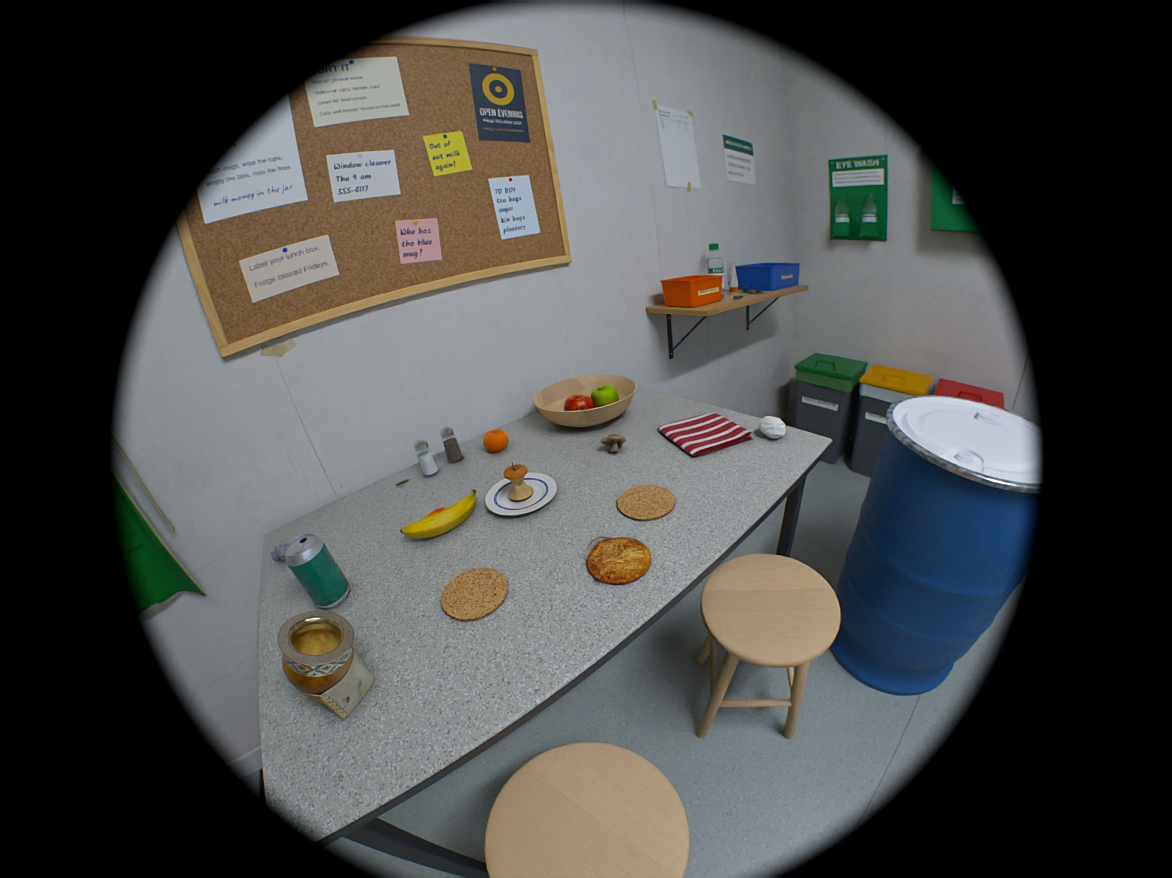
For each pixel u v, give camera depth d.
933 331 1.427
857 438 1.696
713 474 0.705
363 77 0.559
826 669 0.966
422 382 0.906
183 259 0.503
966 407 0.749
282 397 0.712
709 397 1.683
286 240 0.608
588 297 1.125
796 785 0.712
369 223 0.697
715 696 0.794
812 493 1.707
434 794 0.821
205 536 0.667
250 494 0.717
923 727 0.720
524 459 0.871
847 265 1.639
